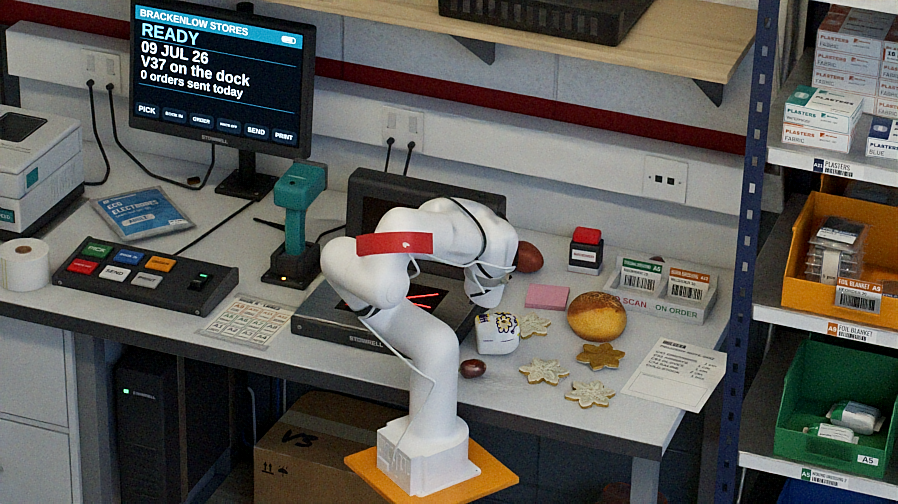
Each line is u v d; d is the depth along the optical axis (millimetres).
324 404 4662
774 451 3963
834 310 3815
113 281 4124
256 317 4081
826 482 3940
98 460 4218
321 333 4015
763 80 4205
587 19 3936
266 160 4571
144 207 4386
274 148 4315
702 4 4155
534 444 4686
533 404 3879
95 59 4537
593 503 4702
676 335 4122
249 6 4364
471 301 3841
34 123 4366
